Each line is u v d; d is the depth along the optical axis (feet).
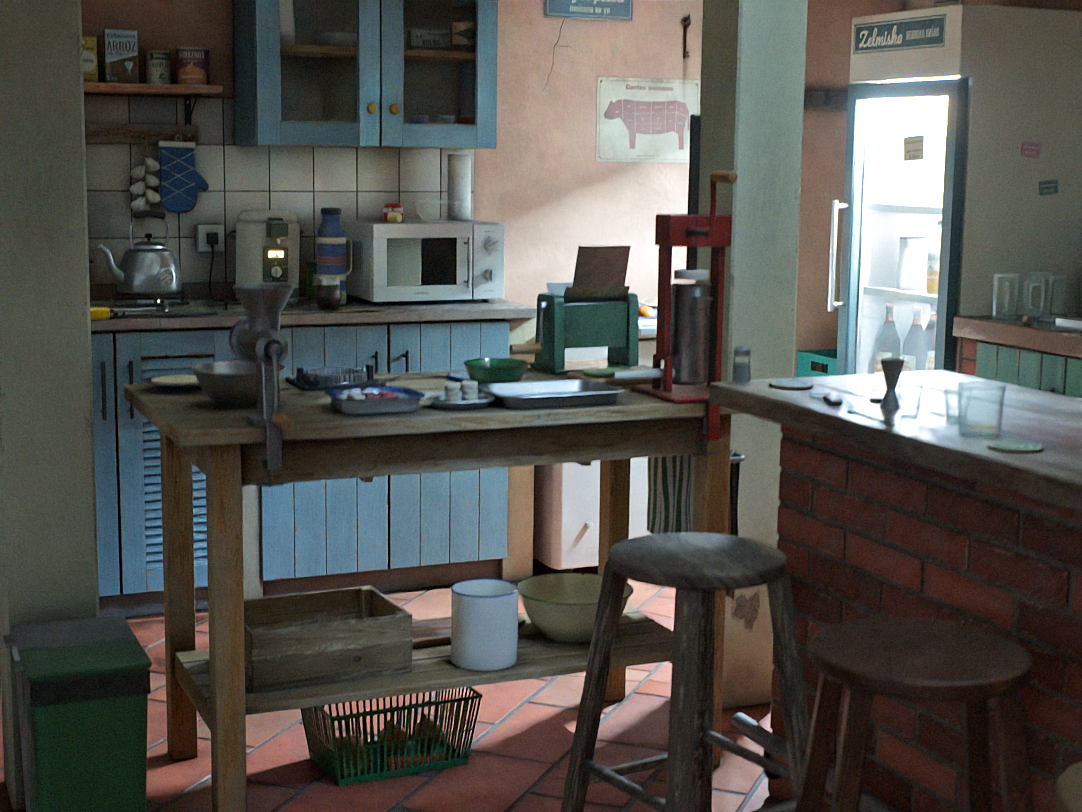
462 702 13.515
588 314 12.860
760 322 12.975
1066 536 8.646
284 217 16.697
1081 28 16.920
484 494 16.974
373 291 16.779
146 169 16.799
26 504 10.880
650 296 19.596
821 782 8.250
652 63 19.150
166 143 16.814
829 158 20.324
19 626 10.857
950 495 9.533
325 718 11.665
